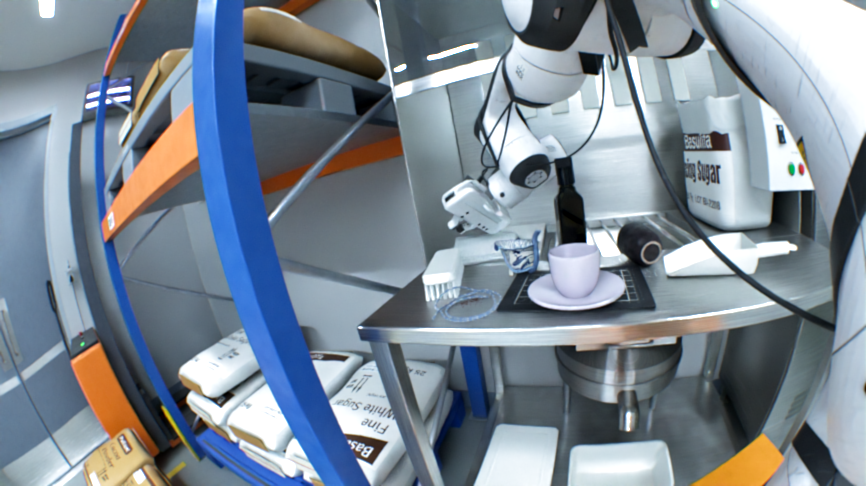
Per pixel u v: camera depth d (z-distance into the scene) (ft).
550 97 1.245
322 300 5.188
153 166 1.414
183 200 3.695
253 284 1.228
